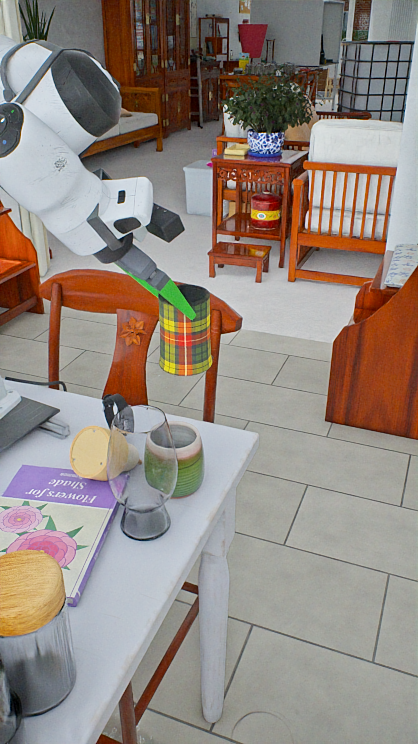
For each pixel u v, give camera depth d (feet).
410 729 4.472
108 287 4.372
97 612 2.451
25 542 2.708
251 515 6.440
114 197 2.502
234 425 7.905
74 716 2.079
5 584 1.920
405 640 5.125
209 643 4.088
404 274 7.041
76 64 2.387
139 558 2.702
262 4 33.137
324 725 4.496
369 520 6.379
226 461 3.311
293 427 7.869
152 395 8.549
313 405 8.332
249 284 12.291
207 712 4.457
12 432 3.390
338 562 5.874
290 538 6.150
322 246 11.868
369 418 7.732
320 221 11.700
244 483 6.894
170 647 4.386
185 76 29.673
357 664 4.929
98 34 24.680
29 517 2.847
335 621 5.288
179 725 4.493
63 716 2.079
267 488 6.820
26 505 2.919
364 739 4.408
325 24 37.307
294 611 5.377
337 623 5.270
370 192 11.298
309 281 12.446
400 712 4.583
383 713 4.576
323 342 10.014
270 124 12.107
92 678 2.201
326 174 11.403
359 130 10.796
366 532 6.226
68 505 2.920
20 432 3.390
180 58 28.832
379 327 7.172
